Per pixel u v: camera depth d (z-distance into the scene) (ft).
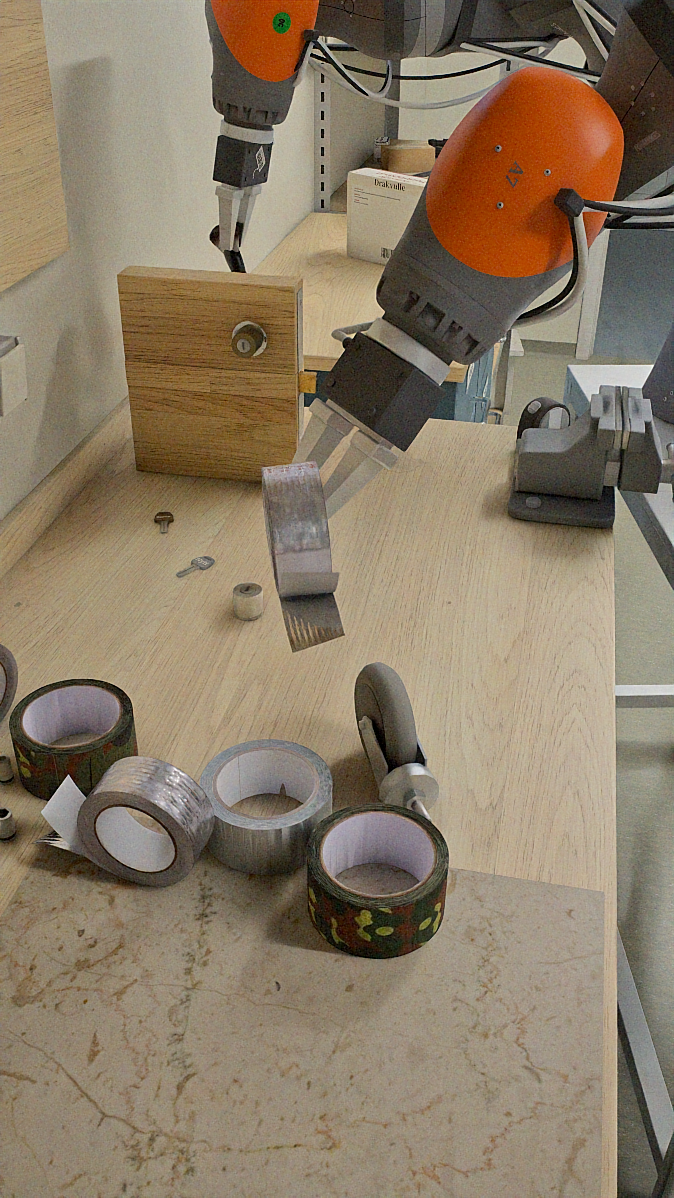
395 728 2.798
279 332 4.150
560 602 3.776
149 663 3.447
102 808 2.553
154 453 4.559
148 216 4.917
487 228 2.407
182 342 4.258
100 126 4.303
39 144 3.635
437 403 2.620
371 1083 2.208
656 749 7.609
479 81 12.767
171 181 5.143
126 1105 2.161
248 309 4.126
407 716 2.808
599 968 2.457
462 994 2.395
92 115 4.220
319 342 5.497
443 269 2.452
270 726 3.187
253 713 3.238
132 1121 2.132
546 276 2.516
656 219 2.773
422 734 3.163
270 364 4.230
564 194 2.337
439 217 2.451
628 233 20.053
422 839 2.594
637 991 5.886
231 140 4.371
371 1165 2.061
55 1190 2.011
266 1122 2.134
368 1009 2.360
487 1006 2.369
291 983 2.416
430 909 2.453
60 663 3.442
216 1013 2.347
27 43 3.469
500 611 3.723
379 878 2.683
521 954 2.489
